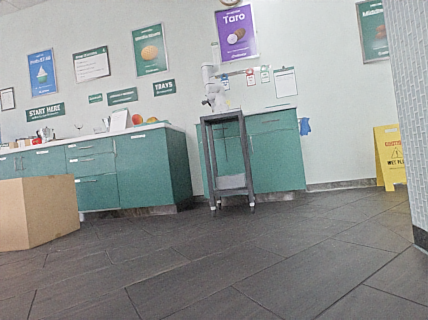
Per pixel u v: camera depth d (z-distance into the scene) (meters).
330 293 0.729
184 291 0.850
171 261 1.142
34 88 3.320
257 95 2.690
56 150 2.574
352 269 0.854
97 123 3.128
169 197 2.307
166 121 2.565
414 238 0.978
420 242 0.939
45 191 1.890
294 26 2.597
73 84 3.197
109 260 1.264
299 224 1.470
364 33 2.445
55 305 0.869
